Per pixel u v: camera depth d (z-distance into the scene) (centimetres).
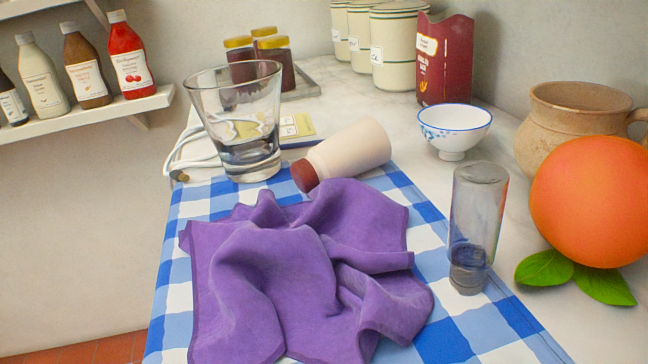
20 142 93.0
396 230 33.8
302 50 100.6
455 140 40.3
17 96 80.9
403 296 26.3
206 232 33.0
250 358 23.8
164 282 31.4
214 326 26.8
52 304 119.9
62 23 75.4
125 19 79.5
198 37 92.6
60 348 128.8
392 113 59.6
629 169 21.5
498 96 57.0
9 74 84.6
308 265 26.1
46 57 78.5
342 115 61.2
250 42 75.7
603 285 25.3
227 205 41.5
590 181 22.4
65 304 121.2
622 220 21.2
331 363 23.4
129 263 119.6
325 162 39.3
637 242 21.4
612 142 23.0
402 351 23.8
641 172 21.4
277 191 42.9
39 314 120.6
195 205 42.1
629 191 21.2
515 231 32.4
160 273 32.8
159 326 27.2
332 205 34.0
